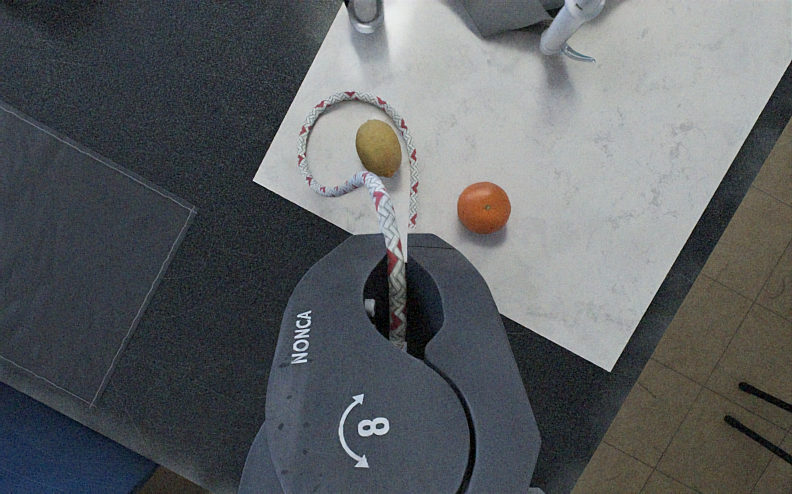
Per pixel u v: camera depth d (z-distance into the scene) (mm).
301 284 125
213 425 411
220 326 405
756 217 1118
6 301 407
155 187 398
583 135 388
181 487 1188
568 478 408
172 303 405
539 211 392
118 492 459
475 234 394
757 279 1127
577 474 407
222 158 396
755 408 1146
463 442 79
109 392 411
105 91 395
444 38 385
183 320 406
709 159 387
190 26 390
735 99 383
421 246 153
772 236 1120
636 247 392
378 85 388
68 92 396
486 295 119
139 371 409
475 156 390
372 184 197
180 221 400
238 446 412
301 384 91
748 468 1156
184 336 407
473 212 358
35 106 397
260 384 408
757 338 1136
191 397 410
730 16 379
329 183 394
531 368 402
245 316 404
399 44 386
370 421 83
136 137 397
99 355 408
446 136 390
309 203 396
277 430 82
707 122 385
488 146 390
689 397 1148
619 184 389
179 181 398
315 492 72
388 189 393
